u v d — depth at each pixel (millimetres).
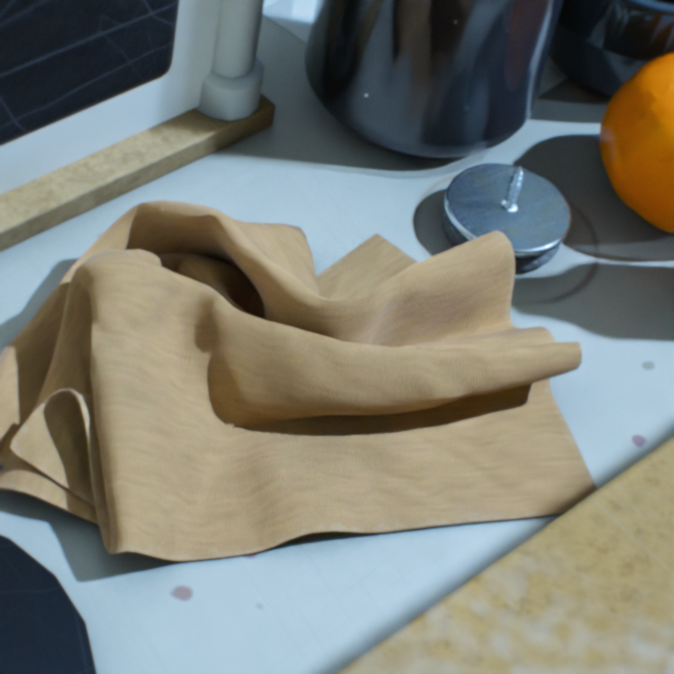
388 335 514
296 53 613
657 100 552
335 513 476
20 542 461
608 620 324
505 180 568
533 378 504
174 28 324
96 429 465
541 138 603
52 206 532
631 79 568
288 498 476
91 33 309
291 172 572
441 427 508
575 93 623
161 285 488
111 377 469
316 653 453
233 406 492
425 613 319
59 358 489
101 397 467
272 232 523
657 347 545
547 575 328
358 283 541
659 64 564
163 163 556
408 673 309
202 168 566
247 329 488
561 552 332
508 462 503
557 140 604
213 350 491
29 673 426
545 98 618
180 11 533
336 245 553
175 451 472
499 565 328
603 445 515
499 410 516
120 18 311
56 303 504
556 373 508
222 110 567
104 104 536
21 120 310
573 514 339
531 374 503
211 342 491
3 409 479
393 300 502
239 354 488
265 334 487
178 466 471
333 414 495
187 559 464
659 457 352
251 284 529
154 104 553
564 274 560
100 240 515
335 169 576
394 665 310
